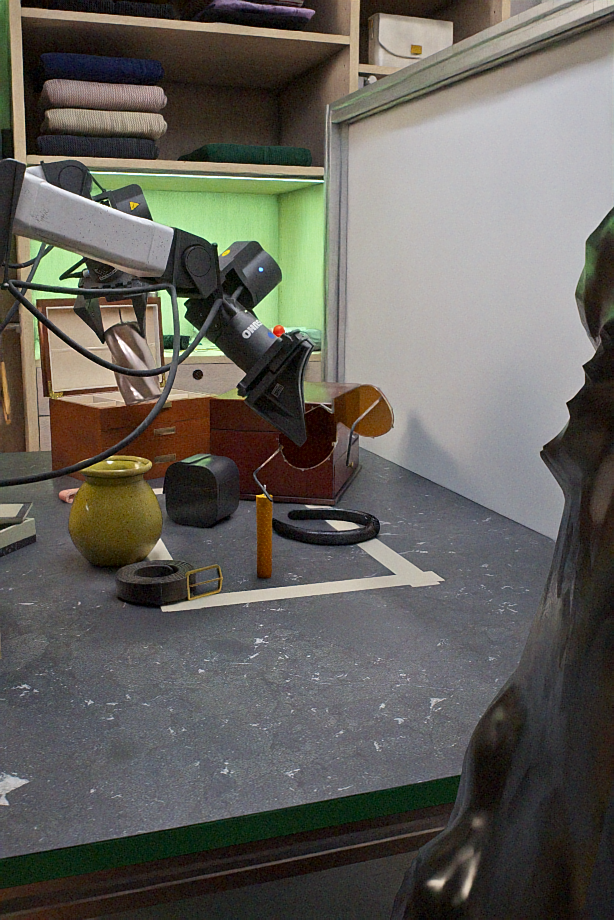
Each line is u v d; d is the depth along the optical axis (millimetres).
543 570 1131
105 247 957
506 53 1250
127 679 819
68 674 827
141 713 756
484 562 1160
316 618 968
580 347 1178
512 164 1304
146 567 1054
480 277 1408
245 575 1103
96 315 1471
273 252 2753
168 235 991
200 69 2398
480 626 950
